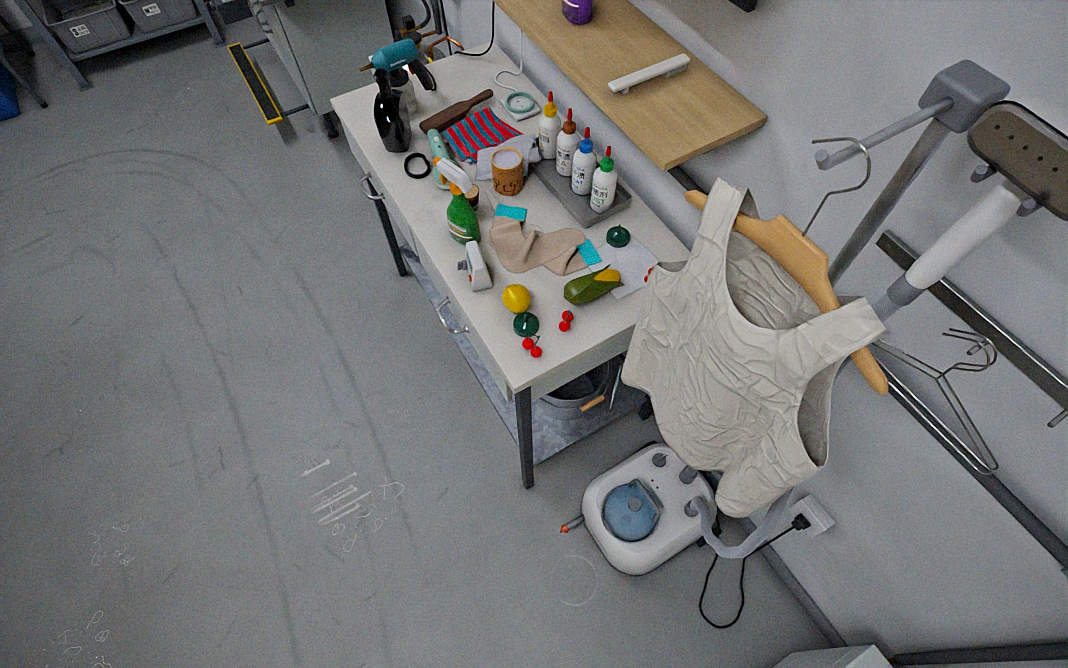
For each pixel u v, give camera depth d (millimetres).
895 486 1180
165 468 2023
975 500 1017
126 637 1756
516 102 1678
